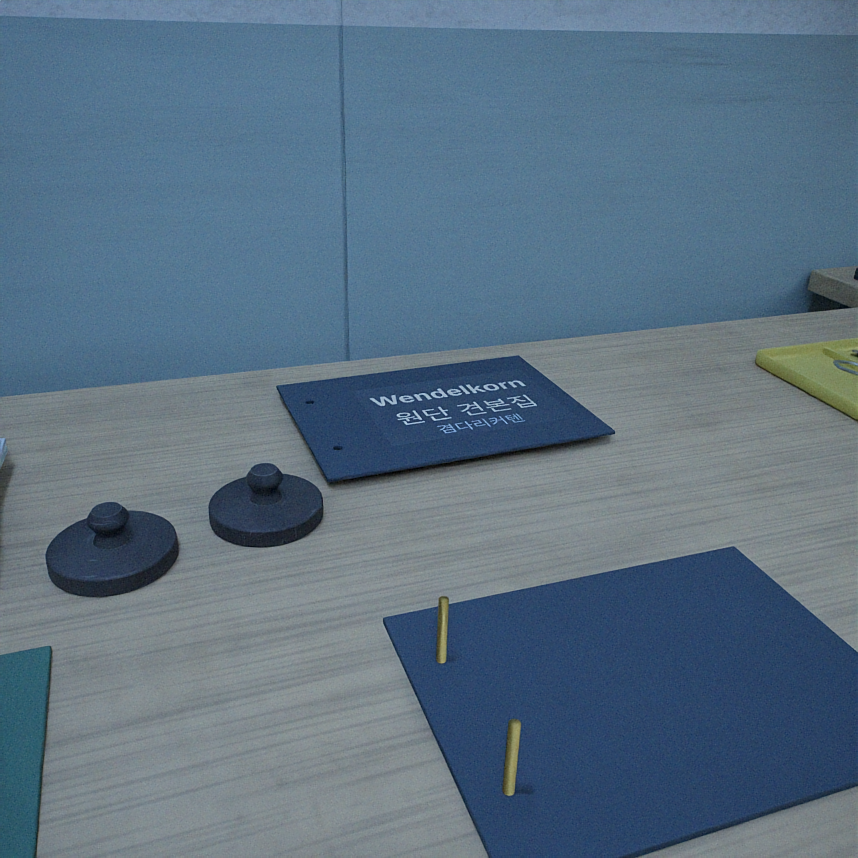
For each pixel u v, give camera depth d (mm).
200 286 839
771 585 471
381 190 859
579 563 491
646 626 436
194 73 756
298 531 501
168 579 467
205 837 324
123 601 449
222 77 765
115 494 545
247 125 789
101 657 411
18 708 375
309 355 911
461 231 908
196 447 606
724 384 736
